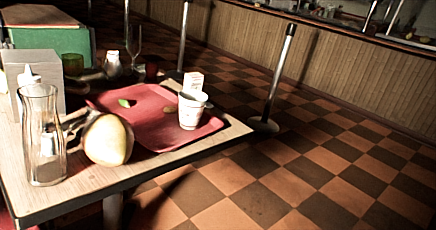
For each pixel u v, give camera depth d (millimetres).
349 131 2908
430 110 2861
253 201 1732
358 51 3249
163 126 871
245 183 1870
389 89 3092
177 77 3390
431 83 2810
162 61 3915
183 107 835
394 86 3051
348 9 5192
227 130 925
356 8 5089
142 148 755
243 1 4446
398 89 3029
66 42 1391
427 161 2617
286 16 3779
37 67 726
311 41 3637
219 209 1623
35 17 1822
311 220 1678
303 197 1851
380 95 3173
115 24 5442
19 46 1264
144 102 997
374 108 3248
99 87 1049
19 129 736
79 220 1398
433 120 2865
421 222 1836
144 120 884
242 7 4334
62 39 1375
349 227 1679
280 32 3939
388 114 3150
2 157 634
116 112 899
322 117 3116
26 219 512
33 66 720
